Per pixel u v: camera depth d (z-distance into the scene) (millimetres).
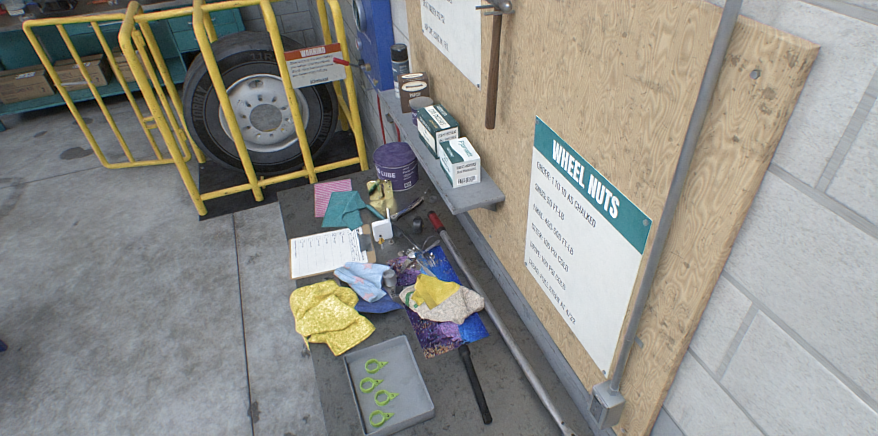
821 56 567
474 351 1567
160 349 2723
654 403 1043
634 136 875
